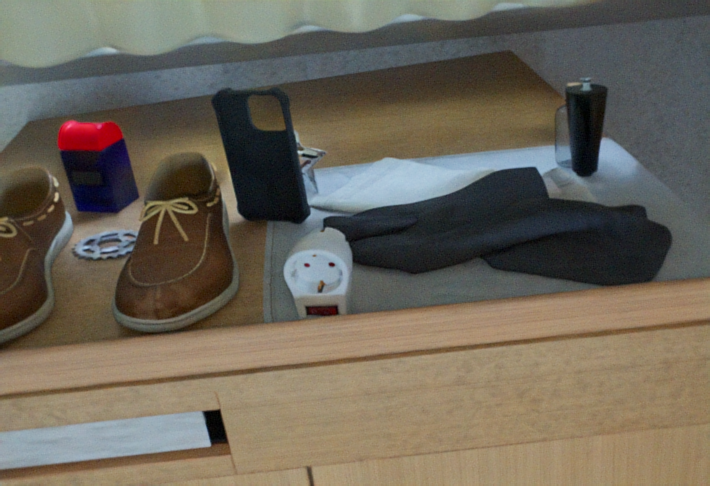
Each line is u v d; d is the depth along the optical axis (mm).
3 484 699
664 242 792
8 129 1367
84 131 946
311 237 700
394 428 700
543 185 865
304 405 682
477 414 699
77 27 919
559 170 888
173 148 1178
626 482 750
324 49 1369
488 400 693
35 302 755
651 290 655
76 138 947
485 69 1418
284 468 716
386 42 1378
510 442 716
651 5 1232
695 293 658
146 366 654
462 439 711
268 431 692
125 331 736
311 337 652
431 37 1386
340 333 653
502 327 660
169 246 770
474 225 826
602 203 891
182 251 766
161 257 761
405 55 1486
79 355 645
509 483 741
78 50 928
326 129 1198
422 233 839
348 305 711
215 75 1416
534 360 677
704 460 744
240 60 1389
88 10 923
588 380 690
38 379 653
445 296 743
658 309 663
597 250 788
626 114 1641
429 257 777
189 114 1323
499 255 779
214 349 651
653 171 1691
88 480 703
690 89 1656
